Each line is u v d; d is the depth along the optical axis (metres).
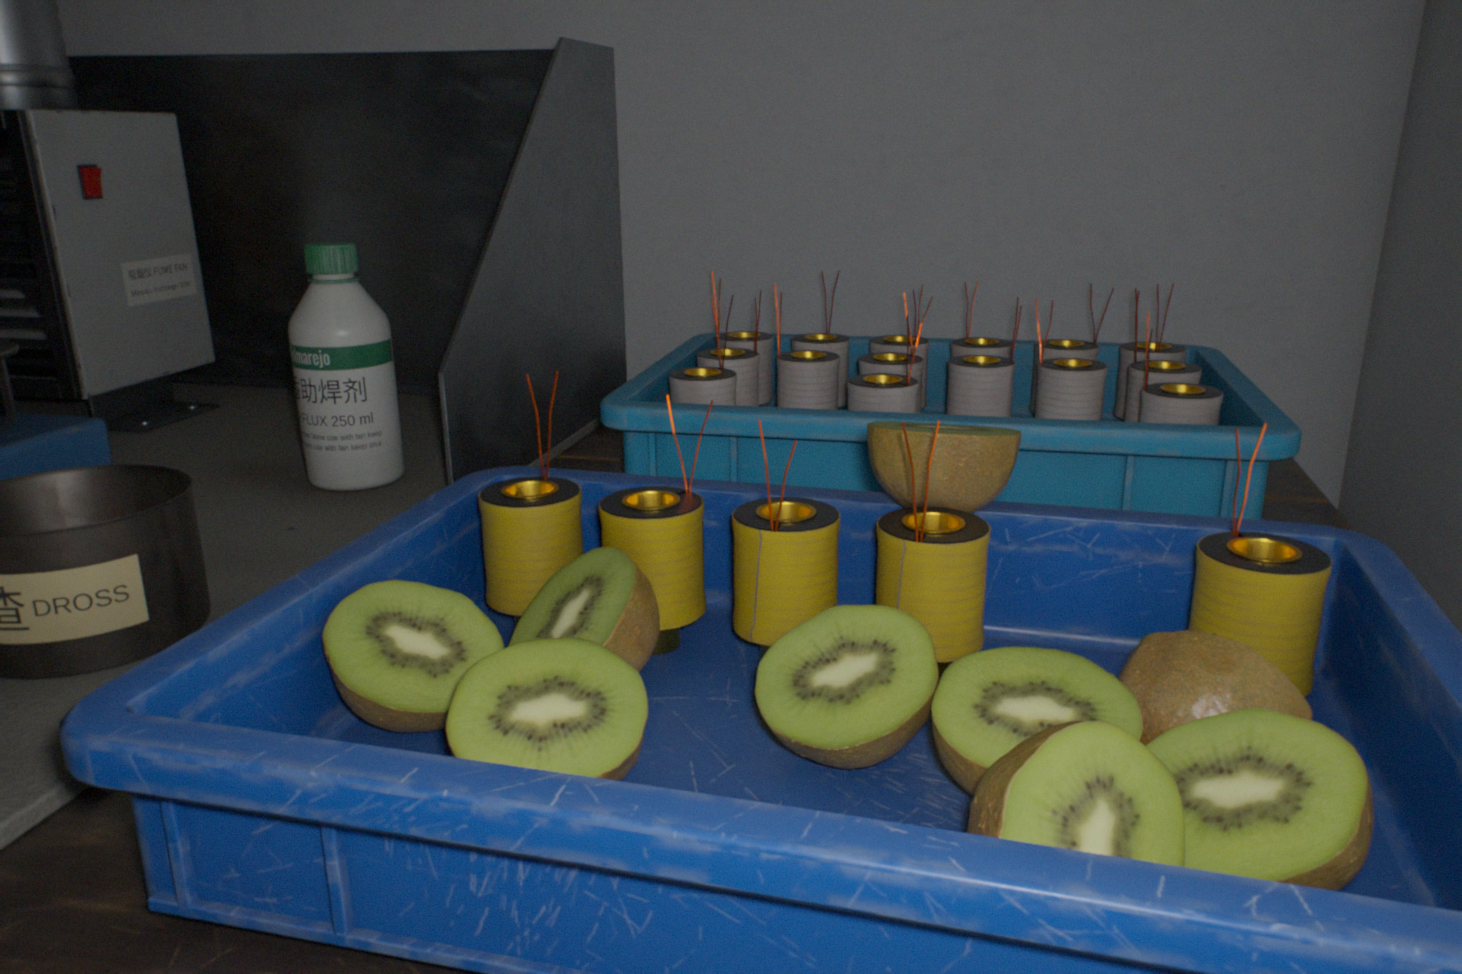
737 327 0.912
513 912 0.278
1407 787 0.327
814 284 0.887
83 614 0.435
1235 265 0.814
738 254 0.894
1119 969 0.238
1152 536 0.430
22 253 0.777
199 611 0.478
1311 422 0.833
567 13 0.870
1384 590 0.365
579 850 0.251
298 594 0.369
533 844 0.254
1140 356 0.717
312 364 0.637
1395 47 0.753
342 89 0.874
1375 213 0.784
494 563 0.442
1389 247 0.773
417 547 0.435
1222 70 0.780
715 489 0.474
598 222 0.809
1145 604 0.438
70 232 0.748
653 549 0.419
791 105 0.852
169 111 0.913
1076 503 0.593
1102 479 0.586
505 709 0.333
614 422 0.624
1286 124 0.780
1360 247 0.792
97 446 0.595
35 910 0.321
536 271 0.707
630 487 0.483
